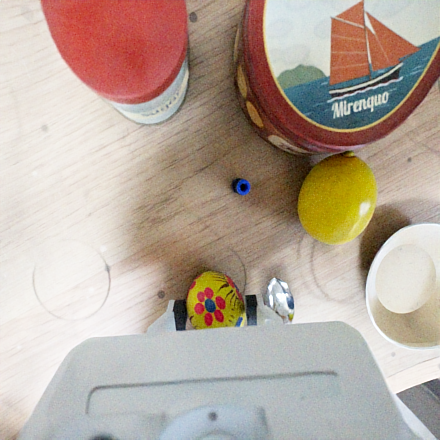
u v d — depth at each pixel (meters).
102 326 0.265
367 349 0.170
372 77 0.194
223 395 0.135
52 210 0.248
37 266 0.253
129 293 0.264
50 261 0.253
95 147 0.245
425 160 0.276
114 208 0.253
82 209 0.251
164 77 0.155
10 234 0.247
